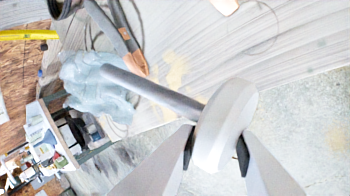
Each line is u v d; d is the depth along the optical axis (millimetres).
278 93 1074
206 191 1948
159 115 337
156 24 248
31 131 1311
